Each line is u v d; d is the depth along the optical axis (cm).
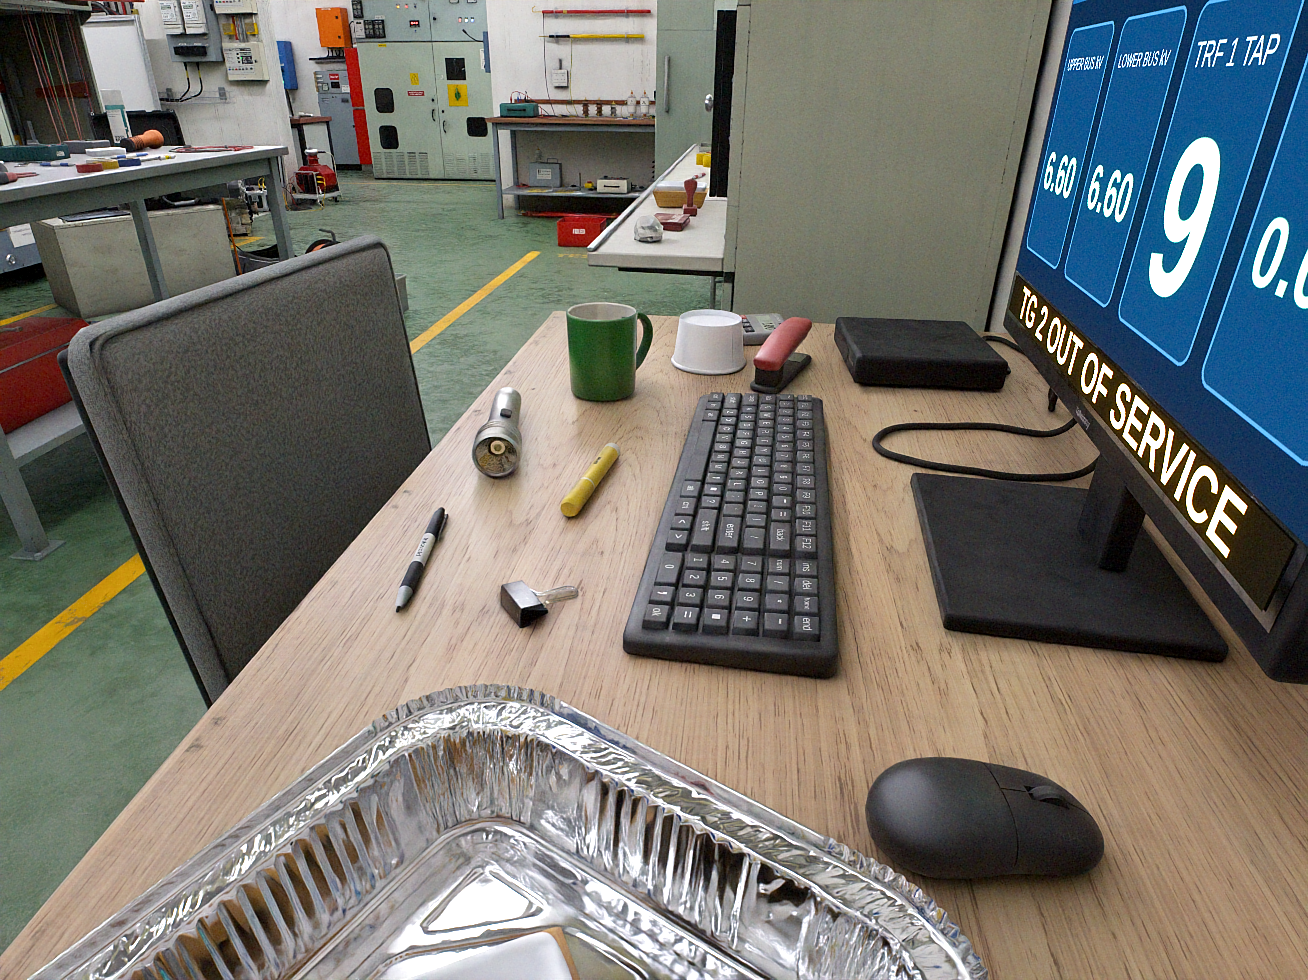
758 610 49.8
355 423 85.2
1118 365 48.5
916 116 113.1
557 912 33.4
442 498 67.0
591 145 676.2
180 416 61.0
